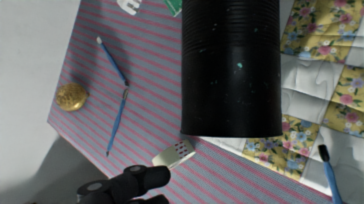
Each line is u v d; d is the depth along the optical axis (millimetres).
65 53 441
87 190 130
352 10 201
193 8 176
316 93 212
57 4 393
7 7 336
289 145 222
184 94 185
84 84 397
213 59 161
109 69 365
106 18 375
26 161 463
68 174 578
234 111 154
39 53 400
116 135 349
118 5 361
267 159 232
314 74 214
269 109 161
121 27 355
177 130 291
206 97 162
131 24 344
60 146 521
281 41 230
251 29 159
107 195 128
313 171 210
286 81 226
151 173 163
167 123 300
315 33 215
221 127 156
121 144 342
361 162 192
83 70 401
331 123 205
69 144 541
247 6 159
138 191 157
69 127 414
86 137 387
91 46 392
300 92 219
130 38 344
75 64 414
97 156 370
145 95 322
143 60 328
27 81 402
